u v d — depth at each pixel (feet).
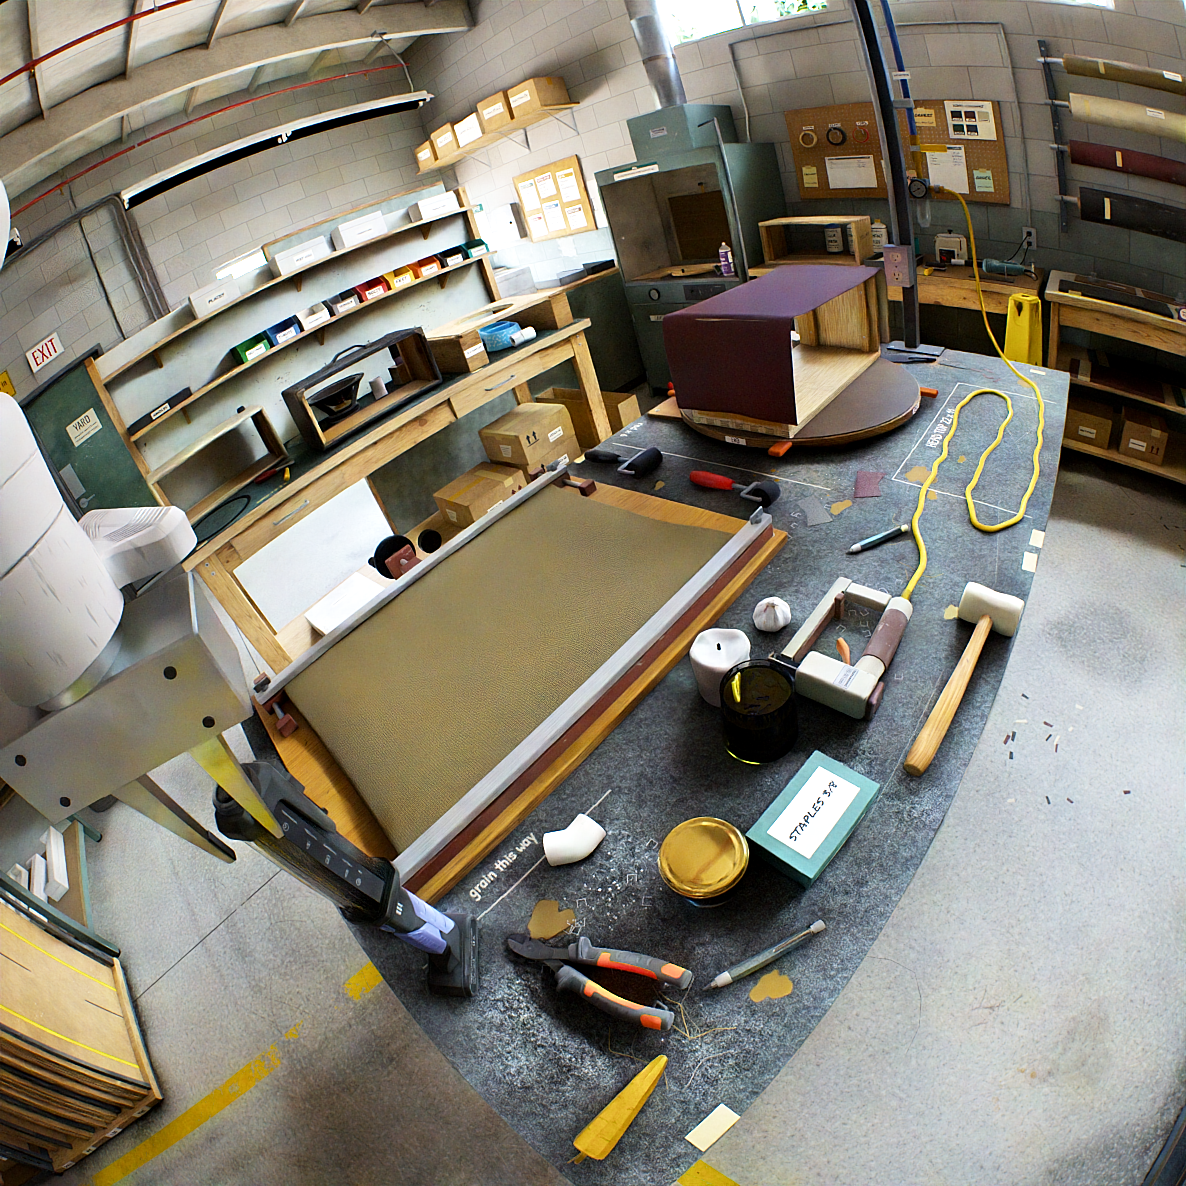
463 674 2.628
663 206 10.603
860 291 3.974
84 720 0.521
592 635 2.516
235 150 7.645
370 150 12.873
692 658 2.160
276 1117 2.780
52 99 3.667
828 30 6.057
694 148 7.693
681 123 7.863
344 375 7.583
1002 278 6.162
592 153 11.237
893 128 3.354
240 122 9.636
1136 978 2.229
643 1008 1.319
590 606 2.743
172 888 4.961
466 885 1.848
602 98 9.888
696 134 8.018
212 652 0.642
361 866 1.227
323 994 3.868
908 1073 2.532
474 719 2.328
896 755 1.842
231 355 6.201
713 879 1.483
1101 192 4.541
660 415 4.537
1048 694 4.524
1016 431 3.260
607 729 2.236
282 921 4.542
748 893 1.613
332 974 4.038
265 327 6.419
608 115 10.171
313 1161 2.457
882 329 4.193
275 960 4.173
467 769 2.088
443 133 12.117
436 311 8.302
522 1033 1.377
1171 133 3.069
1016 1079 2.137
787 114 7.839
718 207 9.672
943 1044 2.607
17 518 0.377
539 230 14.066
